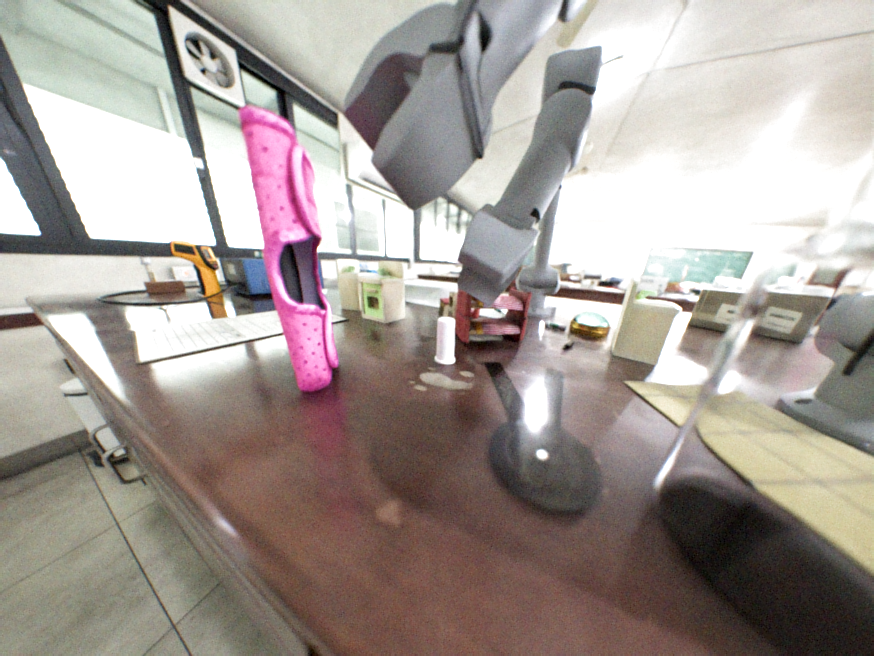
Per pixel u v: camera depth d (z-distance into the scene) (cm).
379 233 322.9
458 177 21.6
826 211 484.9
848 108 208.9
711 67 185.5
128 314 44.4
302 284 30.8
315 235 19.7
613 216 724.7
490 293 31.8
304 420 18.1
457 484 13.6
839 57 163.5
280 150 14.3
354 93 17.7
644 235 765.0
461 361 31.4
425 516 11.7
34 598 58.5
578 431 18.7
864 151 269.2
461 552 10.2
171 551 72.1
